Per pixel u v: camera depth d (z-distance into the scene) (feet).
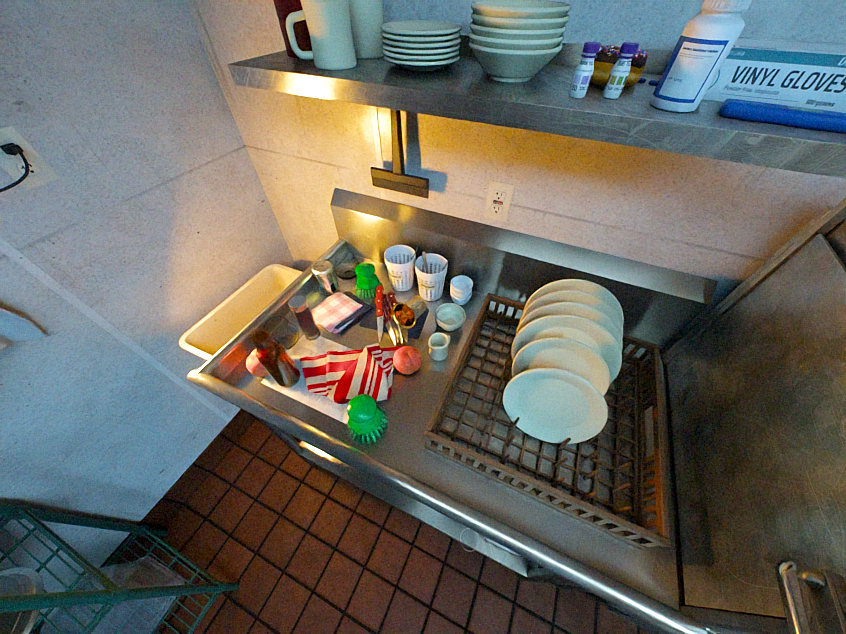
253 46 2.848
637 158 2.247
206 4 2.754
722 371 2.238
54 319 2.700
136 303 3.241
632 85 1.666
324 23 1.746
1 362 2.493
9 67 2.094
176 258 3.461
